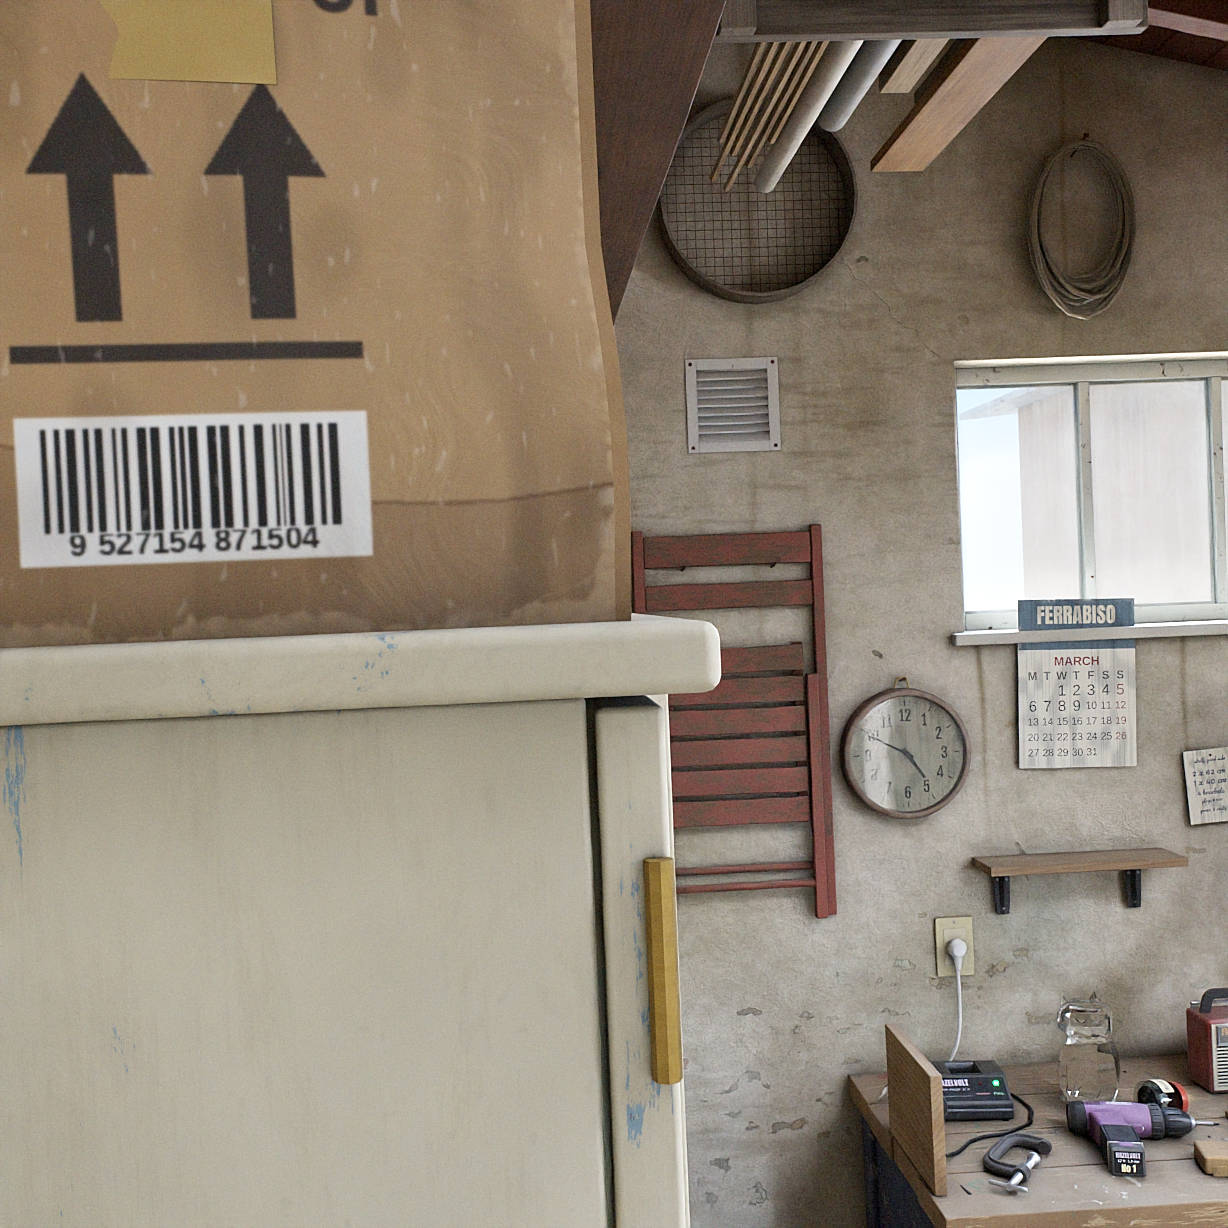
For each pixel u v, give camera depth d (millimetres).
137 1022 283
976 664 2576
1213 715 2610
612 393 315
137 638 302
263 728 285
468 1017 288
